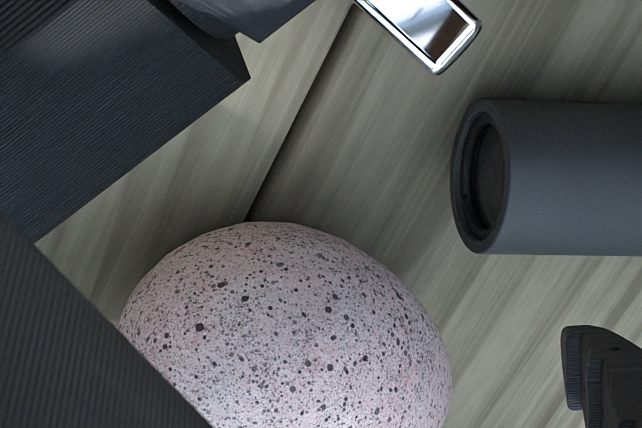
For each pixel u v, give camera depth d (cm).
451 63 32.9
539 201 37.7
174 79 17.6
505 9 38.1
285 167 39.6
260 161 39.1
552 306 45.0
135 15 17.0
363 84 38.4
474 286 43.7
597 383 25.1
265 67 37.4
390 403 37.3
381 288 37.9
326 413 36.3
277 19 17.5
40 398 8.1
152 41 17.3
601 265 44.4
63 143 17.8
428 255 42.5
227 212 39.9
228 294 36.3
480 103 38.9
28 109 17.4
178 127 18.1
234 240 37.5
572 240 38.5
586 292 44.9
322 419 36.3
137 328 36.9
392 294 38.1
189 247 37.8
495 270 43.5
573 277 44.4
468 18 32.7
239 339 35.9
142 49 17.3
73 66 17.2
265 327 36.0
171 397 9.3
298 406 36.1
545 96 40.1
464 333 44.8
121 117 17.8
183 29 17.3
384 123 39.3
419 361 38.1
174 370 36.1
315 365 36.1
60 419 8.2
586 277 44.6
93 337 9.0
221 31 17.5
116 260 39.9
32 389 8.1
